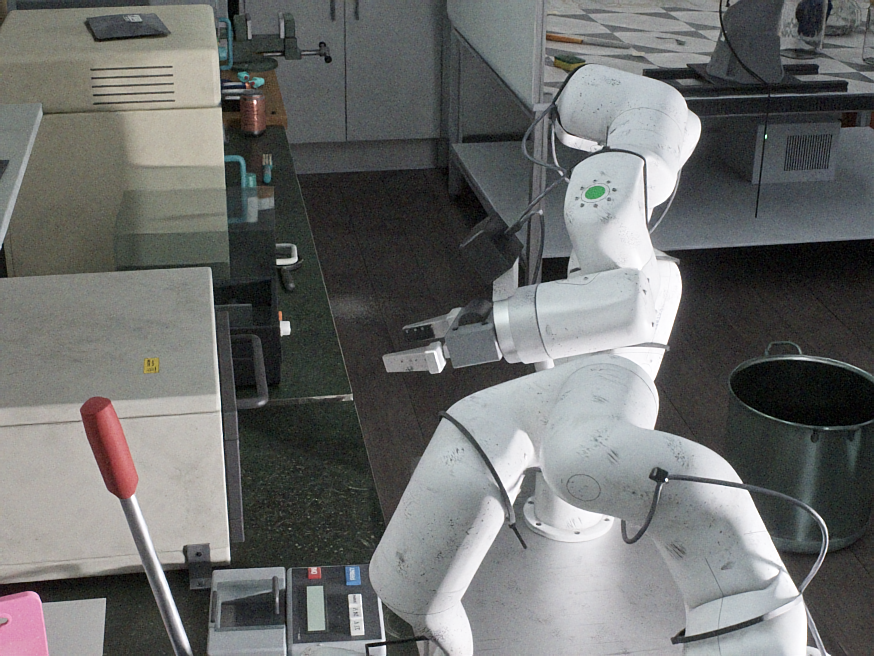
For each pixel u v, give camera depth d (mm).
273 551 1884
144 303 1967
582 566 1823
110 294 1995
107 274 2063
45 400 1696
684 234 4549
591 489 1045
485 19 4614
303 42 5509
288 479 2056
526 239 4488
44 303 1963
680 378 4113
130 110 2415
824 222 4672
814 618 3046
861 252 5065
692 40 4887
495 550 1855
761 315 4538
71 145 2414
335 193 5581
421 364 1352
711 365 4195
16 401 1693
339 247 5042
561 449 1047
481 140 5879
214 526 1793
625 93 1544
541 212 1336
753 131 4980
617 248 1345
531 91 4084
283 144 3563
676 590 1776
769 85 4203
